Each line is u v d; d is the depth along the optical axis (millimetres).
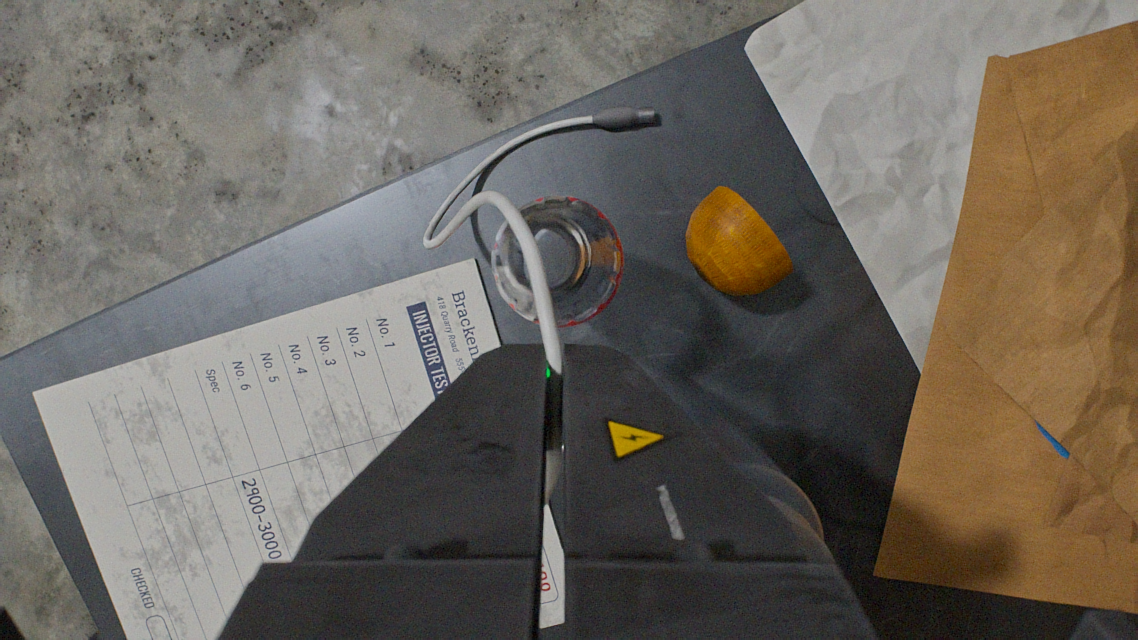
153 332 340
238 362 337
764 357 326
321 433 339
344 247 329
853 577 338
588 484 96
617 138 316
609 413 115
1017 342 311
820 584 71
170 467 346
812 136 309
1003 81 301
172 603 356
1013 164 303
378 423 337
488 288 328
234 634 64
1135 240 300
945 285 312
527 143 319
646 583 71
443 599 68
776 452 332
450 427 110
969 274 309
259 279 334
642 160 317
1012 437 319
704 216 278
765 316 323
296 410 338
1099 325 306
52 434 347
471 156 321
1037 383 312
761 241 266
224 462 344
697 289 323
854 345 323
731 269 274
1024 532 326
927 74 304
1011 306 309
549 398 136
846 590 70
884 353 323
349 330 332
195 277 335
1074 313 307
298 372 336
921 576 334
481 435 108
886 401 326
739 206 268
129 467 347
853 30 303
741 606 68
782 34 305
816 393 327
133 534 352
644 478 98
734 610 67
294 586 70
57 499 355
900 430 327
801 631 65
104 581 360
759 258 268
